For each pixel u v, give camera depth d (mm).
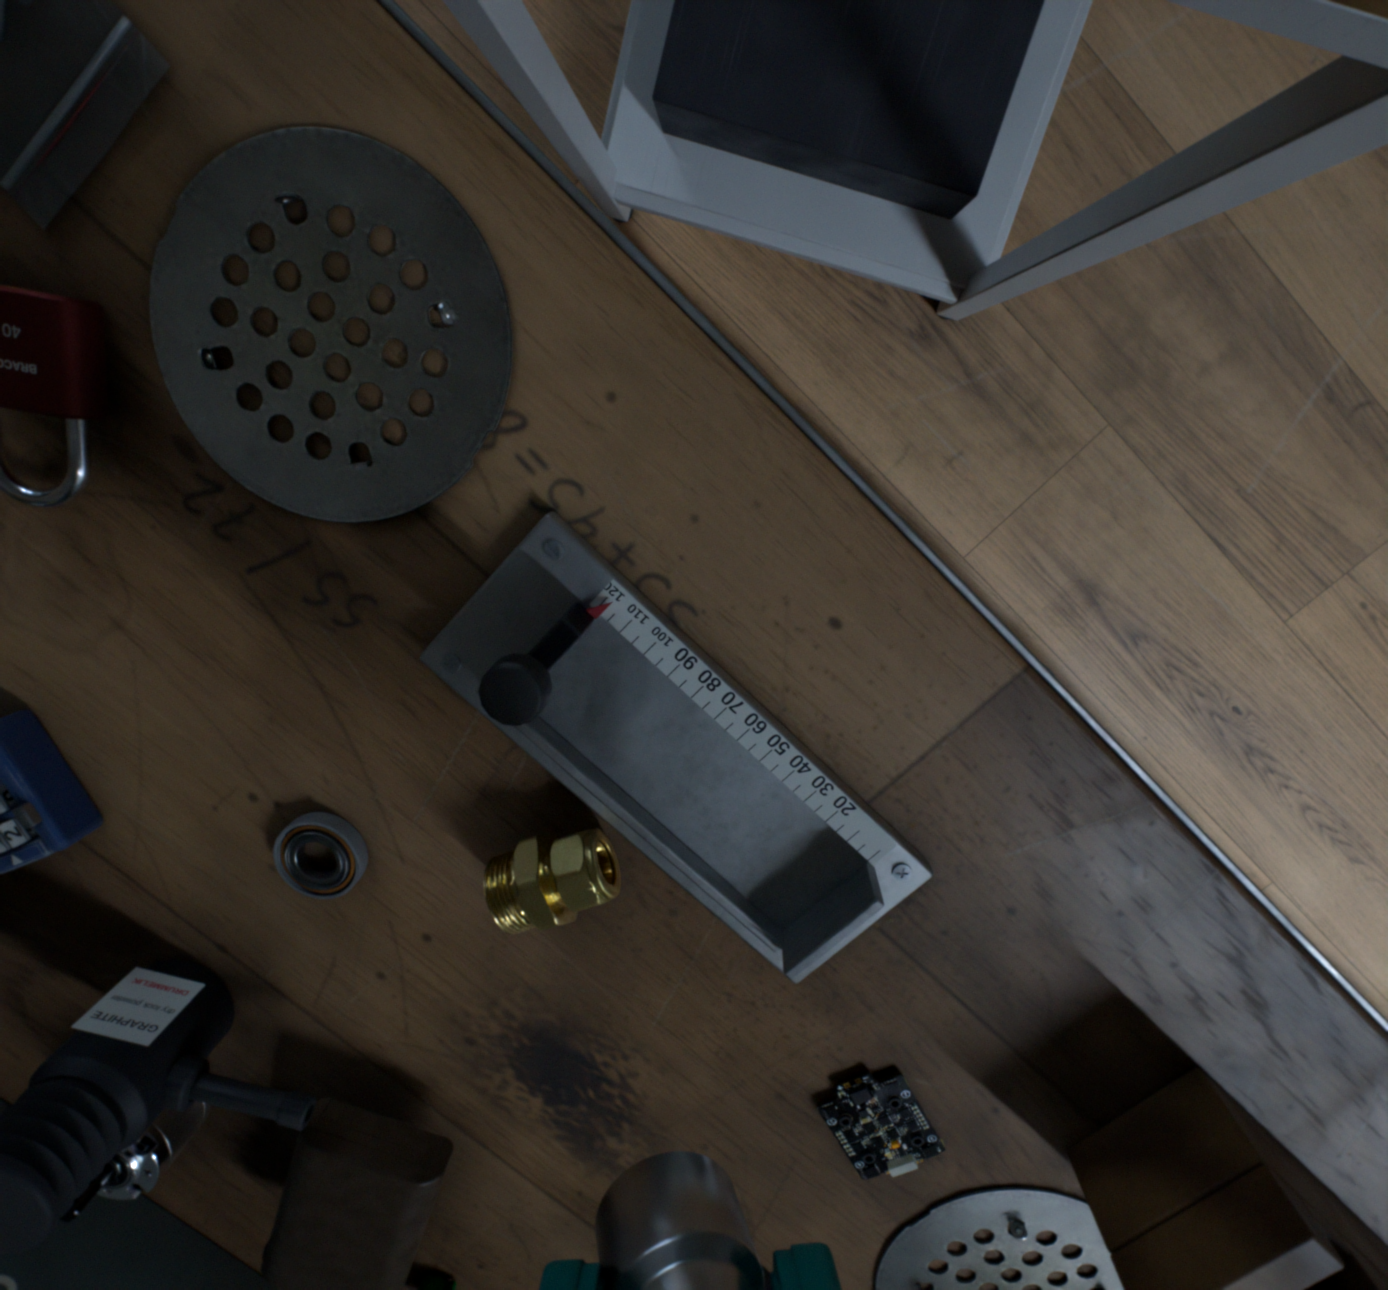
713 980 295
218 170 224
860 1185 320
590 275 228
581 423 241
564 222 225
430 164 222
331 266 232
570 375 237
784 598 252
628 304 230
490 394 238
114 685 275
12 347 225
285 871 285
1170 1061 294
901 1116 303
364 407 243
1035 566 1096
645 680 254
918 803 270
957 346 1022
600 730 260
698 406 237
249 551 258
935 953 286
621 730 260
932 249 857
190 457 250
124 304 238
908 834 273
